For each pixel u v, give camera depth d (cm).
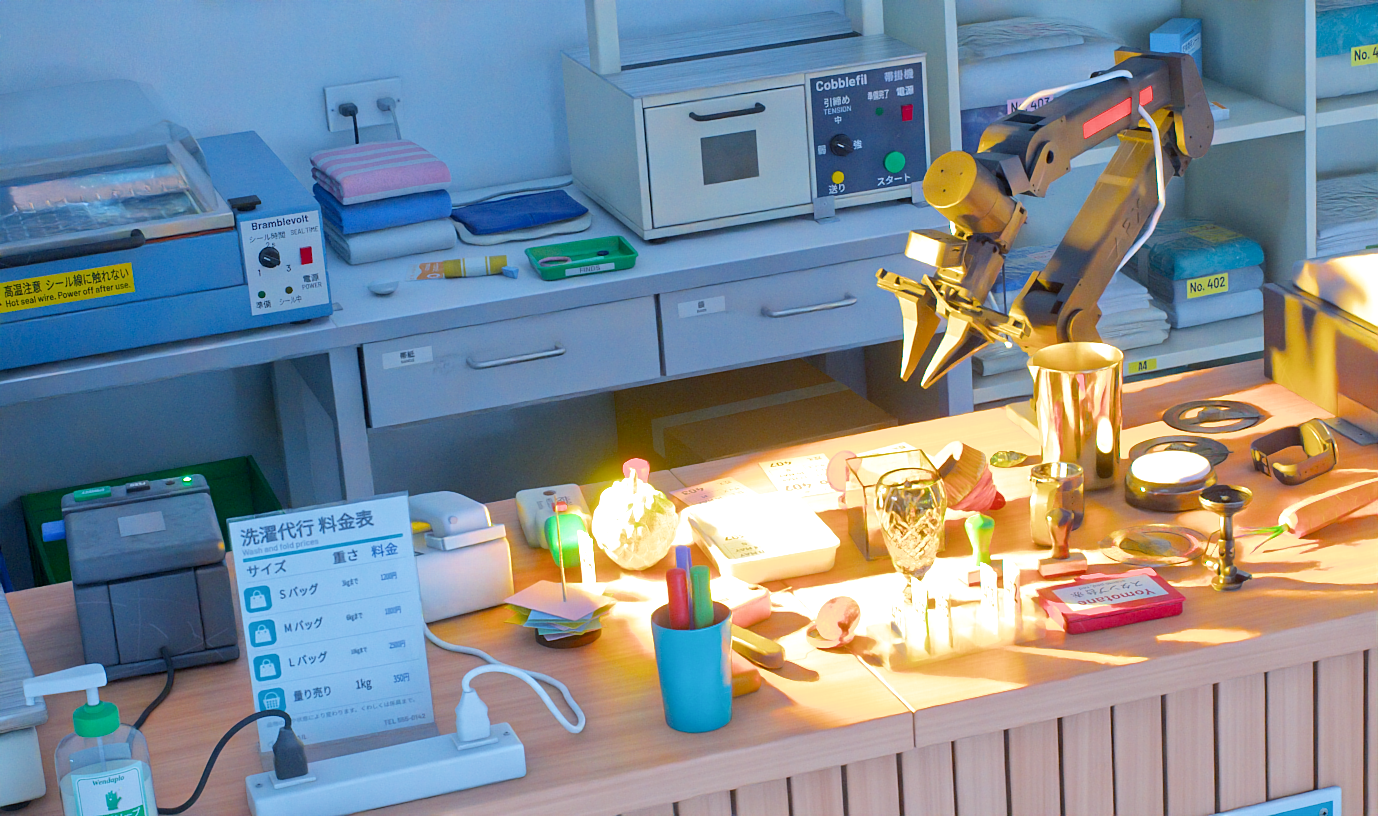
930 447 296.7
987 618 250.3
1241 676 247.0
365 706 239.3
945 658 247.0
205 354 383.1
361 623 237.6
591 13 418.1
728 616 235.3
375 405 394.1
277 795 225.2
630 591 266.5
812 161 416.6
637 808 232.0
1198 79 299.4
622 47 436.6
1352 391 291.8
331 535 235.2
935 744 239.3
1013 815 248.5
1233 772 254.2
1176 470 275.5
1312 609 250.8
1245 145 468.2
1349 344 290.7
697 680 234.9
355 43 440.8
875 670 245.9
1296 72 448.3
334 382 393.4
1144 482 275.1
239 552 233.7
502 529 262.9
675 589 234.0
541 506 280.7
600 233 421.9
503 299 394.5
